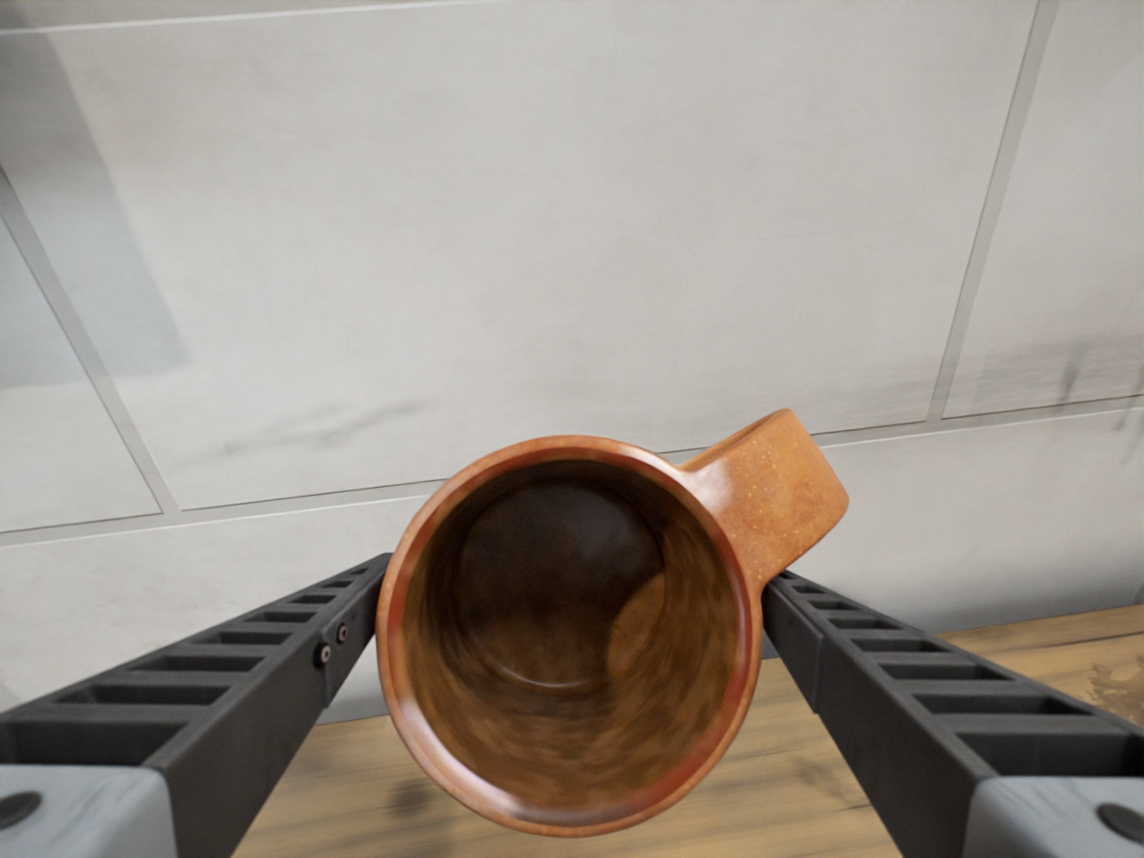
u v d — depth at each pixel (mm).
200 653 83
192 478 257
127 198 201
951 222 240
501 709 156
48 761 67
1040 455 309
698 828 253
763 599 119
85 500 257
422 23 186
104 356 227
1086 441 308
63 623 289
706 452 160
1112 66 217
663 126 209
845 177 226
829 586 341
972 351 272
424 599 132
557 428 266
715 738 107
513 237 222
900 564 339
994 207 239
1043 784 57
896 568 340
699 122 210
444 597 169
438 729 111
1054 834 51
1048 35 209
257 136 196
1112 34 212
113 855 51
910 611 361
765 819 254
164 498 261
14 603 280
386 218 214
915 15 201
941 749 63
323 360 238
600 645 186
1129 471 323
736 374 263
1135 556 360
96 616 289
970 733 66
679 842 248
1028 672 311
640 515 188
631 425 270
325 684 93
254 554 282
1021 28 207
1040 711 75
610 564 190
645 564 191
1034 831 52
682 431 275
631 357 253
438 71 193
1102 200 243
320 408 248
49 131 189
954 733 66
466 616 185
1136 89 222
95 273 212
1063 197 240
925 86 213
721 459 113
